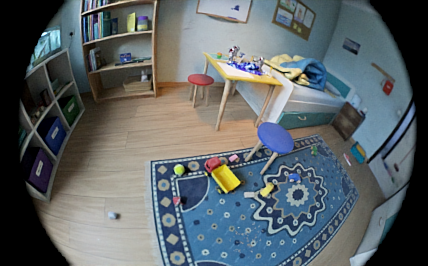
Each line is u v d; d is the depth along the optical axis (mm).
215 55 1216
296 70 1055
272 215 682
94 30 610
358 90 1372
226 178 784
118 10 713
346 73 1537
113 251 342
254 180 863
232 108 1487
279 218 667
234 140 1126
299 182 870
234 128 1240
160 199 655
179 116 1224
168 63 1407
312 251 465
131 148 862
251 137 1192
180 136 1048
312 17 1240
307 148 1213
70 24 473
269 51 1639
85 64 764
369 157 1221
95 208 474
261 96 1380
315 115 1385
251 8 1128
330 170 1027
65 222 287
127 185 660
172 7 939
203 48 1404
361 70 1207
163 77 1513
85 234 325
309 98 1175
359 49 1085
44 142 392
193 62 1500
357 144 1319
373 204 668
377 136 1075
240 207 707
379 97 969
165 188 711
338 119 1635
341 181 929
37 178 239
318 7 1093
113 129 943
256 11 1166
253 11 1162
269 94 1048
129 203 586
